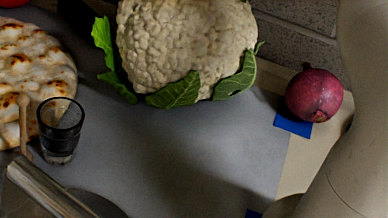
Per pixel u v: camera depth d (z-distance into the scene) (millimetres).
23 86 600
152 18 561
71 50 686
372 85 331
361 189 344
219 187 573
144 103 643
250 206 563
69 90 611
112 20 756
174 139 611
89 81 650
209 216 542
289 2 720
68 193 435
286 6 725
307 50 758
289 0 718
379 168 326
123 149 582
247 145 630
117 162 567
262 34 764
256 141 638
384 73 325
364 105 335
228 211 552
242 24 598
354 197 351
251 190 580
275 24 748
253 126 656
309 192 403
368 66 341
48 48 657
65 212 422
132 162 572
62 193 431
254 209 561
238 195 571
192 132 625
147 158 581
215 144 619
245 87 657
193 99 605
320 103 634
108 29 591
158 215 529
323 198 378
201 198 557
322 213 381
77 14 701
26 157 461
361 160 335
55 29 711
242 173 595
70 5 711
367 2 375
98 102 627
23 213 491
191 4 564
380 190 335
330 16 714
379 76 327
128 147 586
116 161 568
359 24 369
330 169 371
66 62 647
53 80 612
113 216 513
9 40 653
